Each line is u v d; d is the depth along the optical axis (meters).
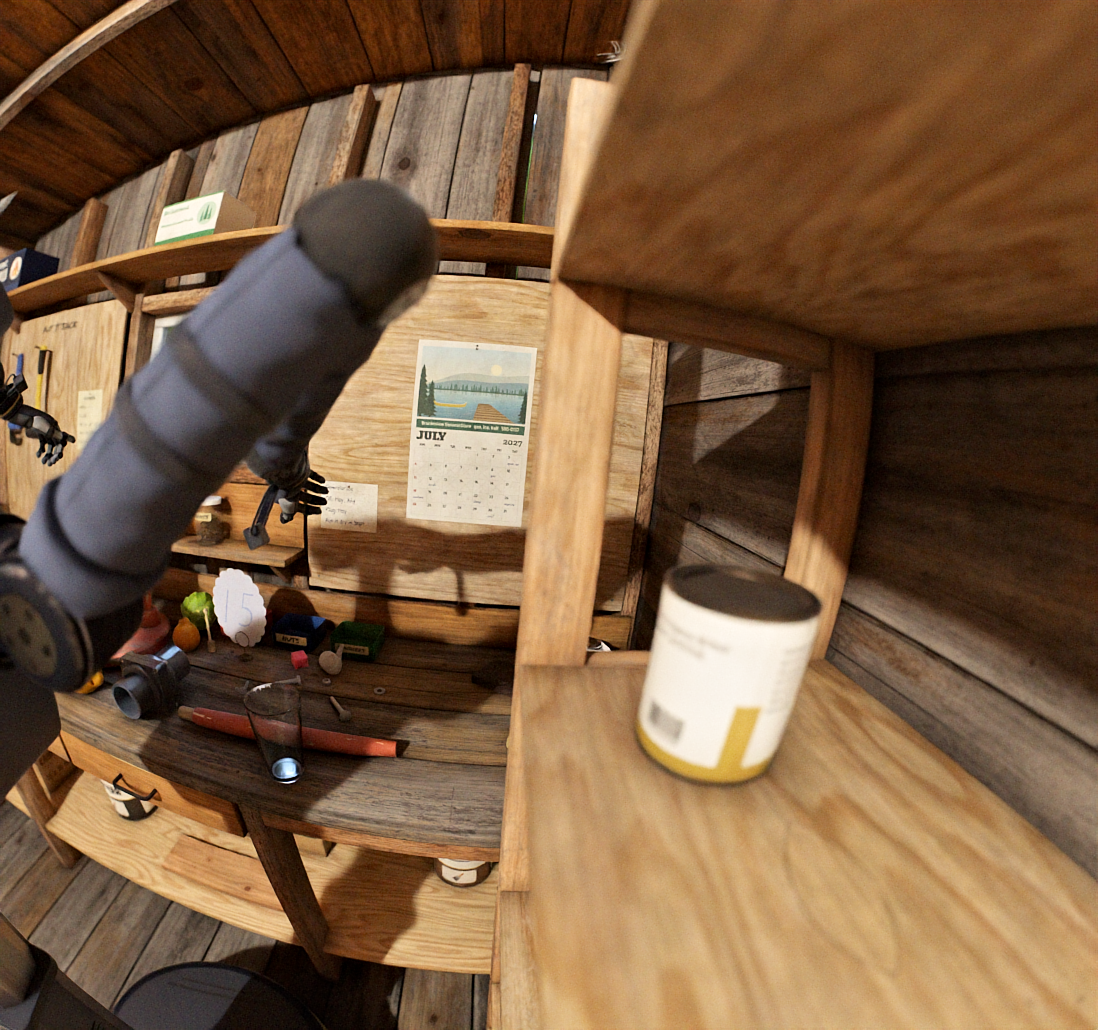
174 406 0.176
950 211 0.118
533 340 1.000
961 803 0.174
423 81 0.930
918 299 0.219
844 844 0.173
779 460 0.569
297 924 0.606
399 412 1.008
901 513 0.340
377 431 1.012
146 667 0.574
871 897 0.131
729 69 0.092
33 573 0.158
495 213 0.950
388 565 1.068
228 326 0.178
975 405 0.252
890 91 0.073
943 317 0.229
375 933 0.736
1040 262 0.111
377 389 0.995
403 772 0.626
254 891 0.737
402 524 1.053
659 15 0.075
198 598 0.913
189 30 0.455
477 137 0.982
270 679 0.806
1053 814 0.116
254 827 0.547
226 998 0.402
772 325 0.363
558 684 0.365
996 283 0.153
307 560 1.070
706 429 0.823
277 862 0.565
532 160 1.006
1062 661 0.150
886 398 0.365
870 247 0.181
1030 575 0.191
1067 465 0.164
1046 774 0.136
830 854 0.168
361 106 0.859
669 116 0.126
